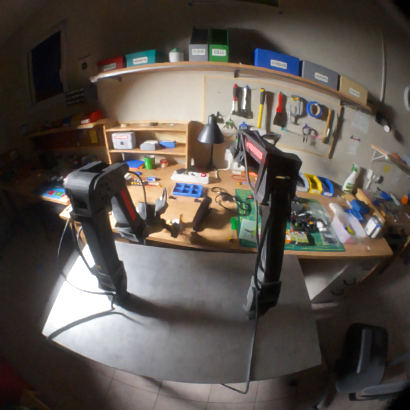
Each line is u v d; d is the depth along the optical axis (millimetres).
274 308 413
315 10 350
